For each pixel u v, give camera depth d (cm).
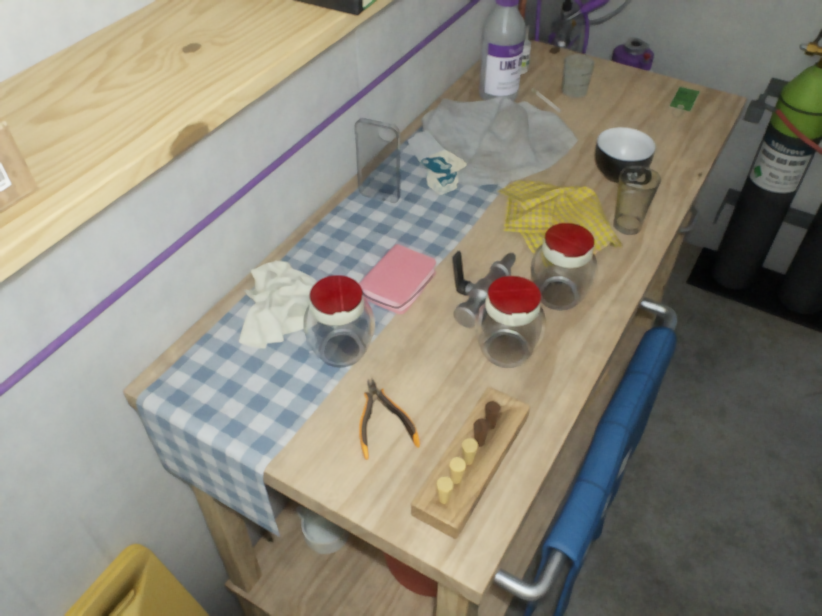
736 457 196.2
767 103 211.2
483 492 89.4
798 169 202.4
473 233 123.1
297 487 90.6
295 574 150.8
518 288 98.1
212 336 107.2
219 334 107.5
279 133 110.4
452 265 117.8
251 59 69.9
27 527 95.2
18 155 53.8
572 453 170.8
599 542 179.7
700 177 134.0
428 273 112.9
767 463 195.0
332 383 101.5
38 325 84.3
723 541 180.0
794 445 198.9
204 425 96.3
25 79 67.2
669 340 114.7
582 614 167.8
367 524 87.3
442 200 128.9
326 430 96.3
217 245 107.5
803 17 192.6
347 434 95.9
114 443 104.1
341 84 119.9
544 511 160.7
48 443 92.8
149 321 100.8
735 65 209.1
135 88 66.3
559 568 90.9
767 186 208.2
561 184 132.4
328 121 118.2
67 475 98.1
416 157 137.7
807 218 223.5
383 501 89.3
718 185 235.0
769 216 214.3
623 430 103.2
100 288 90.6
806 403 208.4
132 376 102.0
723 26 204.1
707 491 189.3
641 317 195.8
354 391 100.6
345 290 97.4
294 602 146.9
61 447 95.1
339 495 89.9
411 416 97.9
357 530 88.7
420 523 87.4
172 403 98.7
